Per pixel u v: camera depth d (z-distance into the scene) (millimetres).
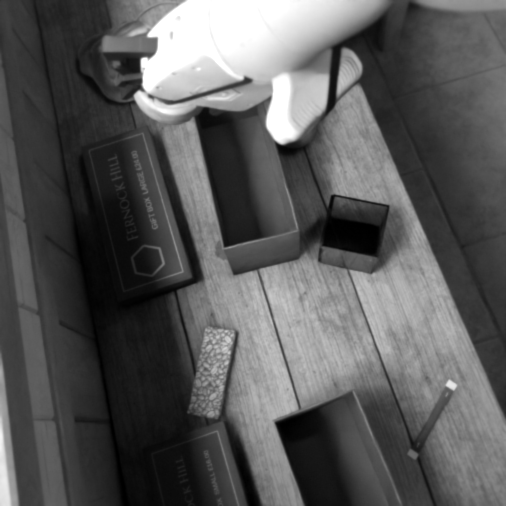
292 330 730
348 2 267
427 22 1920
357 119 833
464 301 1576
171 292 760
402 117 1801
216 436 660
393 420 682
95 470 614
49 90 894
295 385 705
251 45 323
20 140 671
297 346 722
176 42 365
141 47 395
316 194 795
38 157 740
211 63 364
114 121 864
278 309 741
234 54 340
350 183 797
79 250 800
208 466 649
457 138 1755
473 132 1759
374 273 748
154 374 723
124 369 728
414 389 693
